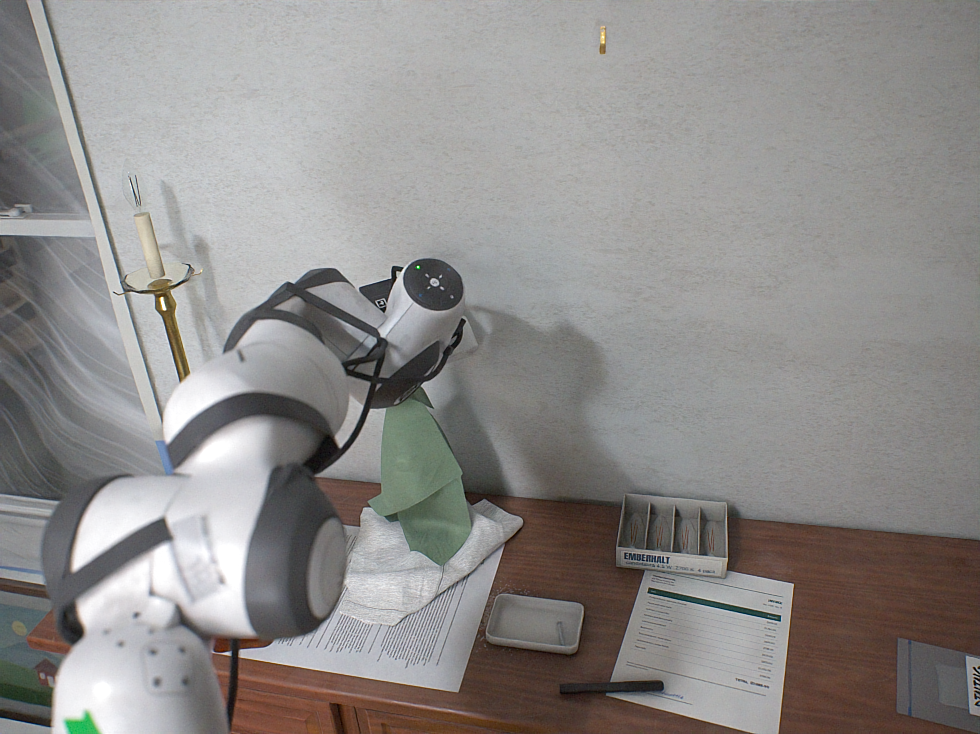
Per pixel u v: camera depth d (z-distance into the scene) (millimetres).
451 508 1311
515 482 1466
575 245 1225
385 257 1307
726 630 1161
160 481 584
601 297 1256
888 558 1263
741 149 1104
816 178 1099
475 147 1187
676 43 1058
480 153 1190
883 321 1172
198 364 1503
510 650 1157
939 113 1025
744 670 1099
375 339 907
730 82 1066
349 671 1140
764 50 1038
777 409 1278
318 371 685
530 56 1108
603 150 1147
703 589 1233
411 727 1140
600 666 1123
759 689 1071
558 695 1086
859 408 1246
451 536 1334
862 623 1156
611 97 1110
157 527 546
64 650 1216
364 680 1126
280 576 529
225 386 599
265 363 638
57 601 542
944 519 1304
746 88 1065
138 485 581
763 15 1019
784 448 1309
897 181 1077
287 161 1266
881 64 1014
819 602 1196
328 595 558
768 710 1043
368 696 1103
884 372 1209
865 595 1201
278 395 619
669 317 1246
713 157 1117
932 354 1178
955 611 1162
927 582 1214
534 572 1288
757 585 1232
